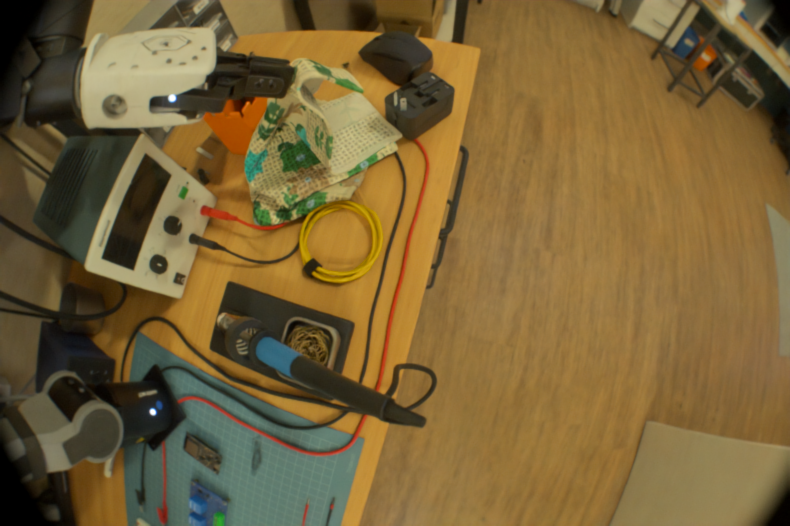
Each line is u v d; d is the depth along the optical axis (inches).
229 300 11.34
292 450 10.25
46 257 10.44
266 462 10.06
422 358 41.27
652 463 30.31
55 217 7.01
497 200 47.21
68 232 6.71
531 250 44.99
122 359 10.95
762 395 34.03
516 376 40.22
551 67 56.17
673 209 46.77
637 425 36.75
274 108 9.55
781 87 44.60
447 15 53.07
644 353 39.98
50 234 6.77
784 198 48.59
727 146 52.49
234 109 12.77
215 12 14.20
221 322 9.20
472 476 36.43
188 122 6.56
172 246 10.66
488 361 40.93
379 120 13.69
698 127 53.52
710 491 16.80
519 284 43.68
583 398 38.79
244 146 12.93
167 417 9.84
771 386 34.11
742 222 46.03
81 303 9.85
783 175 51.41
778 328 37.95
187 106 6.15
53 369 7.43
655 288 42.79
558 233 45.65
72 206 7.11
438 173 13.31
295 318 10.28
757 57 46.35
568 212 46.59
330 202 12.41
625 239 45.23
